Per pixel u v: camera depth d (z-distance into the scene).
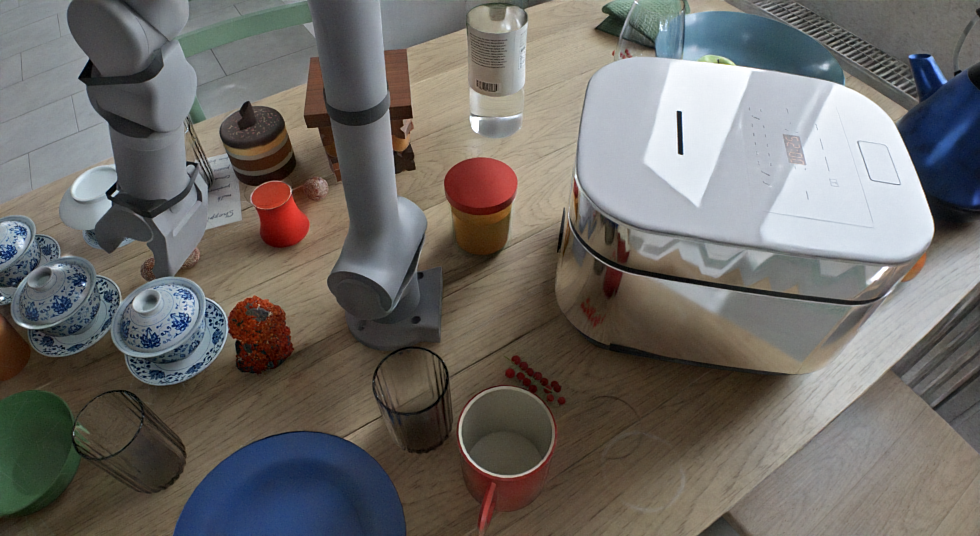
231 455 0.534
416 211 0.582
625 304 0.511
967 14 0.872
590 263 0.500
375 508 0.504
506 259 0.702
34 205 0.775
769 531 0.767
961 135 0.653
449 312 0.654
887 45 1.022
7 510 0.494
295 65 2.300
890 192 0.457
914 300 0.655
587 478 0.536
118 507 0.518
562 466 0.543
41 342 0.614
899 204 0.449
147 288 0.598
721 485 0.529
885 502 0.783
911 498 0.784
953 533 0.747
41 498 0.477
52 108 2.178
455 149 0.831
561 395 0.589
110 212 0.549
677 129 0.542
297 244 0.721
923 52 0.969
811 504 0.787
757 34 0.916
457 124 0.867
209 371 0.610
